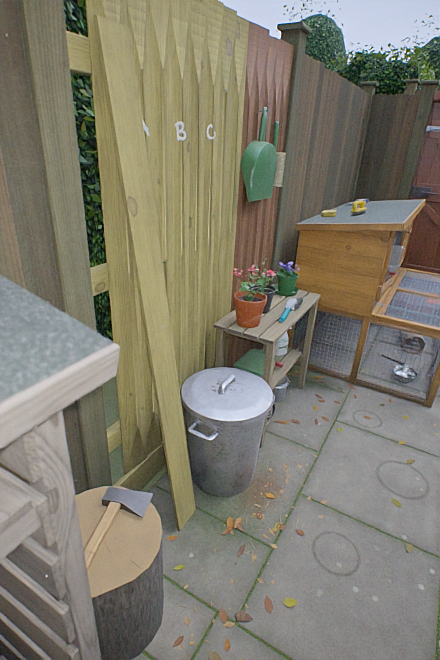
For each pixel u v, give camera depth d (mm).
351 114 3019
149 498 1201
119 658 1103
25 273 945
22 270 923
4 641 974
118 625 1044
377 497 1712
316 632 1225
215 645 1181
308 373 2616
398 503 1684
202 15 1252
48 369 434
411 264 3727
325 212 2469
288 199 2322
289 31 1856
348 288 2304
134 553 1056
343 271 2283
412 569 1424
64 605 683
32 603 732
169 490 1694
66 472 583
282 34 1875
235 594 1317
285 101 1946
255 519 1583
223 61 1421
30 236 927
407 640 1217
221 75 1434
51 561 616
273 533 1529
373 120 3423
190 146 1382
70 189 960
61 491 584
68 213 973
